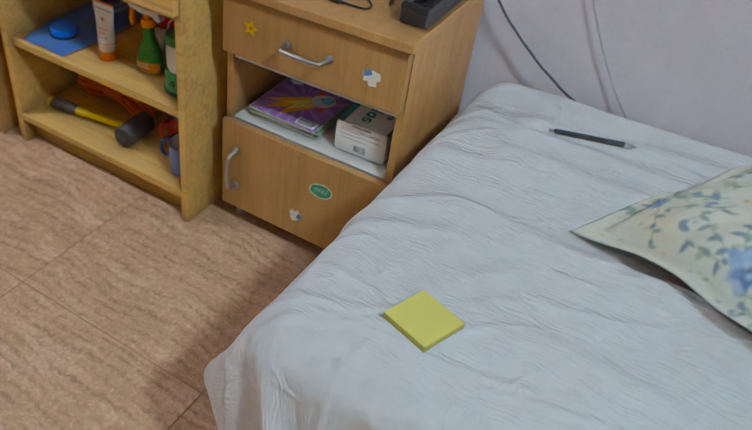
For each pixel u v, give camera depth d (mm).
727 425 950
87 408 1472
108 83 1813
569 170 1297
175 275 1750
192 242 1836
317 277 1124
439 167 1334
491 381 986
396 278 1124
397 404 967
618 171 1338
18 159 2069
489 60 1683
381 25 1392
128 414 1463
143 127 1969
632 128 1442
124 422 1450
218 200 1961
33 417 1454
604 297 1104
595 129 1438
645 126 1454
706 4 1396
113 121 2004
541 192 1287
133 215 1906
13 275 1737
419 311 1060
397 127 1484
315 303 1080
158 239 1841
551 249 1153
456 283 1119
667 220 1115
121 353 1574
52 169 2040
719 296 1049
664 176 1331
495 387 979
